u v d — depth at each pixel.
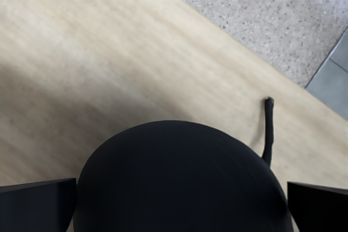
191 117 0.192
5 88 0.186
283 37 1.079
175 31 0.190
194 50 0.191
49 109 0.188
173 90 0.191
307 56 1.085
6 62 0.186
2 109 0.187
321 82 1.087
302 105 0.196
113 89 0.190
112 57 0.189
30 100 0.187
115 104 0.190
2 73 0.186
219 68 0.192
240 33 1.071
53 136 0.189
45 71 0.187
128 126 0.191
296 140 0.196
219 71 0.192
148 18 0.189
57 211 0.124
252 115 0.194
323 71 1.086
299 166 0.197
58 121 0.189
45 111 0.188
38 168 0.189
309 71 1.088
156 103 0.191
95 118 0.190
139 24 0.189
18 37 0.186
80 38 0.187
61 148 0.189
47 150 0.189
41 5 0.186
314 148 0.197
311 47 1.085
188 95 0.192
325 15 1.083
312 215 0.105
